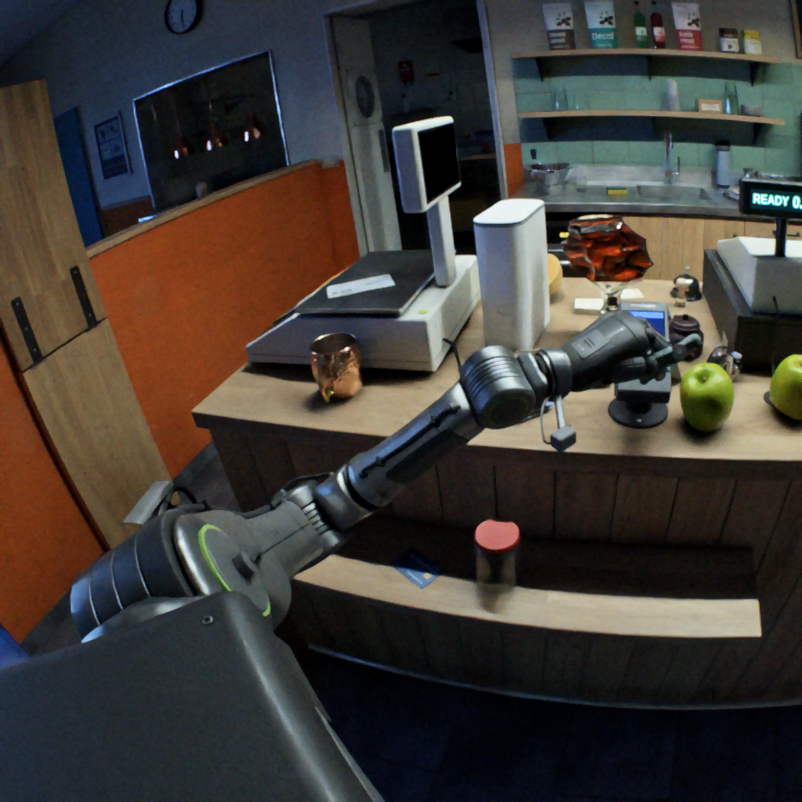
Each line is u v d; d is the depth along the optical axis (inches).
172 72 128.05
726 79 86.09
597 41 88.08
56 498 63.34
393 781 40.94
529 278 38.53
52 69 140.91
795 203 28.23
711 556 29.61
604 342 24.15
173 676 6.01
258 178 107.18
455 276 43.19
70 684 5.66
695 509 29.50
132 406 76.06
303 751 5.05
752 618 24.39
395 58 253.54
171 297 86.39
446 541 35.76
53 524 62.32
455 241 208.16
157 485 43.51
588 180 107.78
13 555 54.76
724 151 89.62
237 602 7.39
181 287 88.58
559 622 28.10
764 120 80.35
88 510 66.95
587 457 29.12
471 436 25.11
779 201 28.68
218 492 87.70
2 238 52.63
